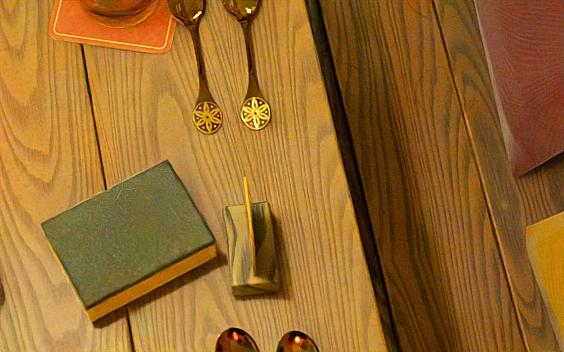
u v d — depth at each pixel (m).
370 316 1.105
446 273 1.437
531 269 1.440
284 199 1.140
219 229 1.130
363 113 1.502
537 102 1.430
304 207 1.138
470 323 1.418
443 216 1.460
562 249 1.383
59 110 1.167
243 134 1.161
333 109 1.503
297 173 1.148
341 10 1.546
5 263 1.119
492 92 1.512
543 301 1.427
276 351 1.084
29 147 1.155
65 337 1.097
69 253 1.086
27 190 1.141
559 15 1.413
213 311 1.106
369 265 1.440
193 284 1.113
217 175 1.147
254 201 1.139
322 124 1.164
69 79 1.178
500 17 1.466
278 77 1.180
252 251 1.049
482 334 1.414
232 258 1.098
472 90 1.512
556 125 1.432
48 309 1.105
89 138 1.158
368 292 1.112
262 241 1.103
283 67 1.183
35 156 1.152
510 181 1.475
